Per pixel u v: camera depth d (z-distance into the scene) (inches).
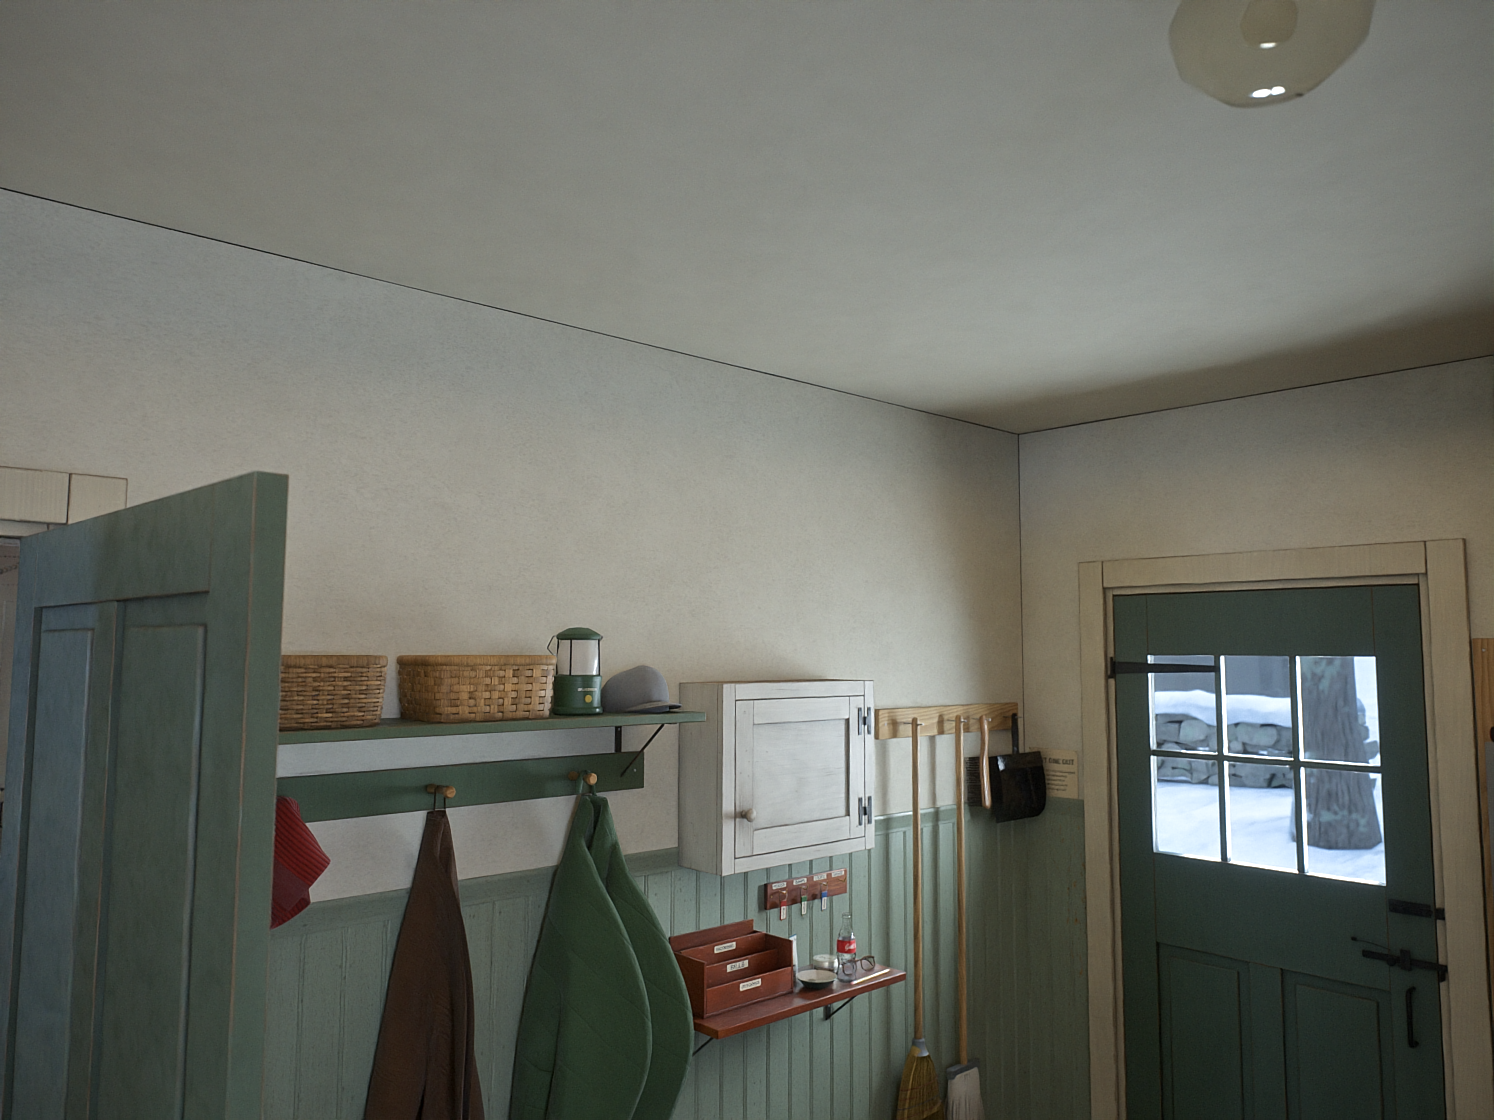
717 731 103.99
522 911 95.23
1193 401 132.83
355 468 87.59
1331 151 66.37
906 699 132.92
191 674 47.86
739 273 88.21
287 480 44.82
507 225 78.34
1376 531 118.49
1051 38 54.31
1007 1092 141.75
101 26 53.56
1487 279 88.99
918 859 128.05
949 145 65.82
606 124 63.30
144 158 67.94
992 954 141.42
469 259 85.23
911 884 131.24
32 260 73.28
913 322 101.28
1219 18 52.48
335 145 66.09
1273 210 75.24
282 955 81.32
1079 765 143.06
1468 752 110.21
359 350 88.43
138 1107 48.95
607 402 105.02
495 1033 92.74
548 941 93.20
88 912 55.61
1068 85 58.78
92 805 56.34
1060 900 143.78
